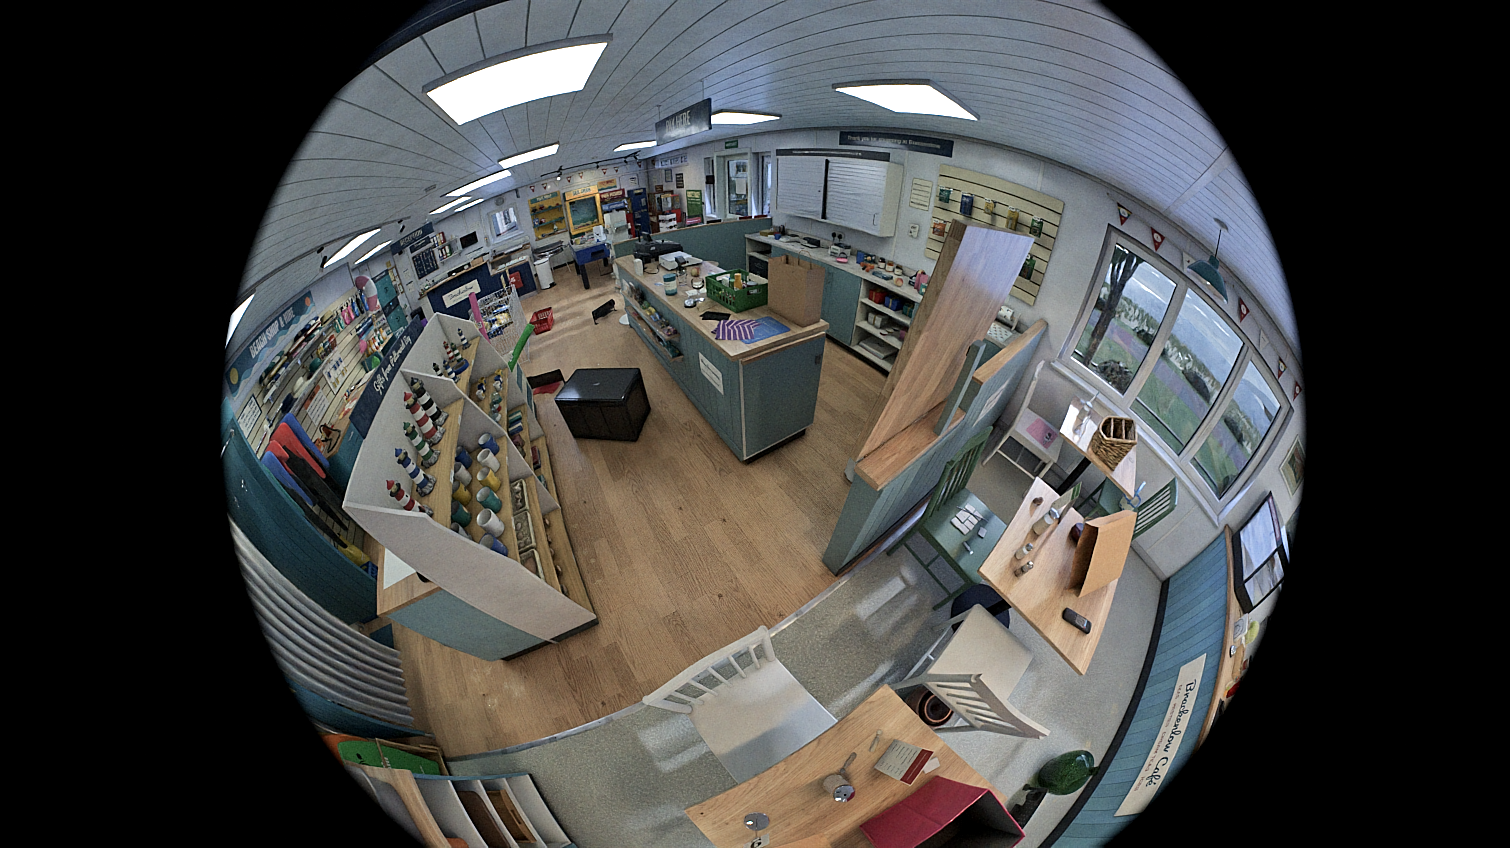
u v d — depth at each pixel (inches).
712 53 27.43
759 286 75.21
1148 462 51.12
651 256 104.97
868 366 124.77
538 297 197.03
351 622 27.52
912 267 105.01
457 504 37.15
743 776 26.38
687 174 200.84
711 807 17.47
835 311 125.19
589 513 75.89
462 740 25.89
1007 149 53.64
